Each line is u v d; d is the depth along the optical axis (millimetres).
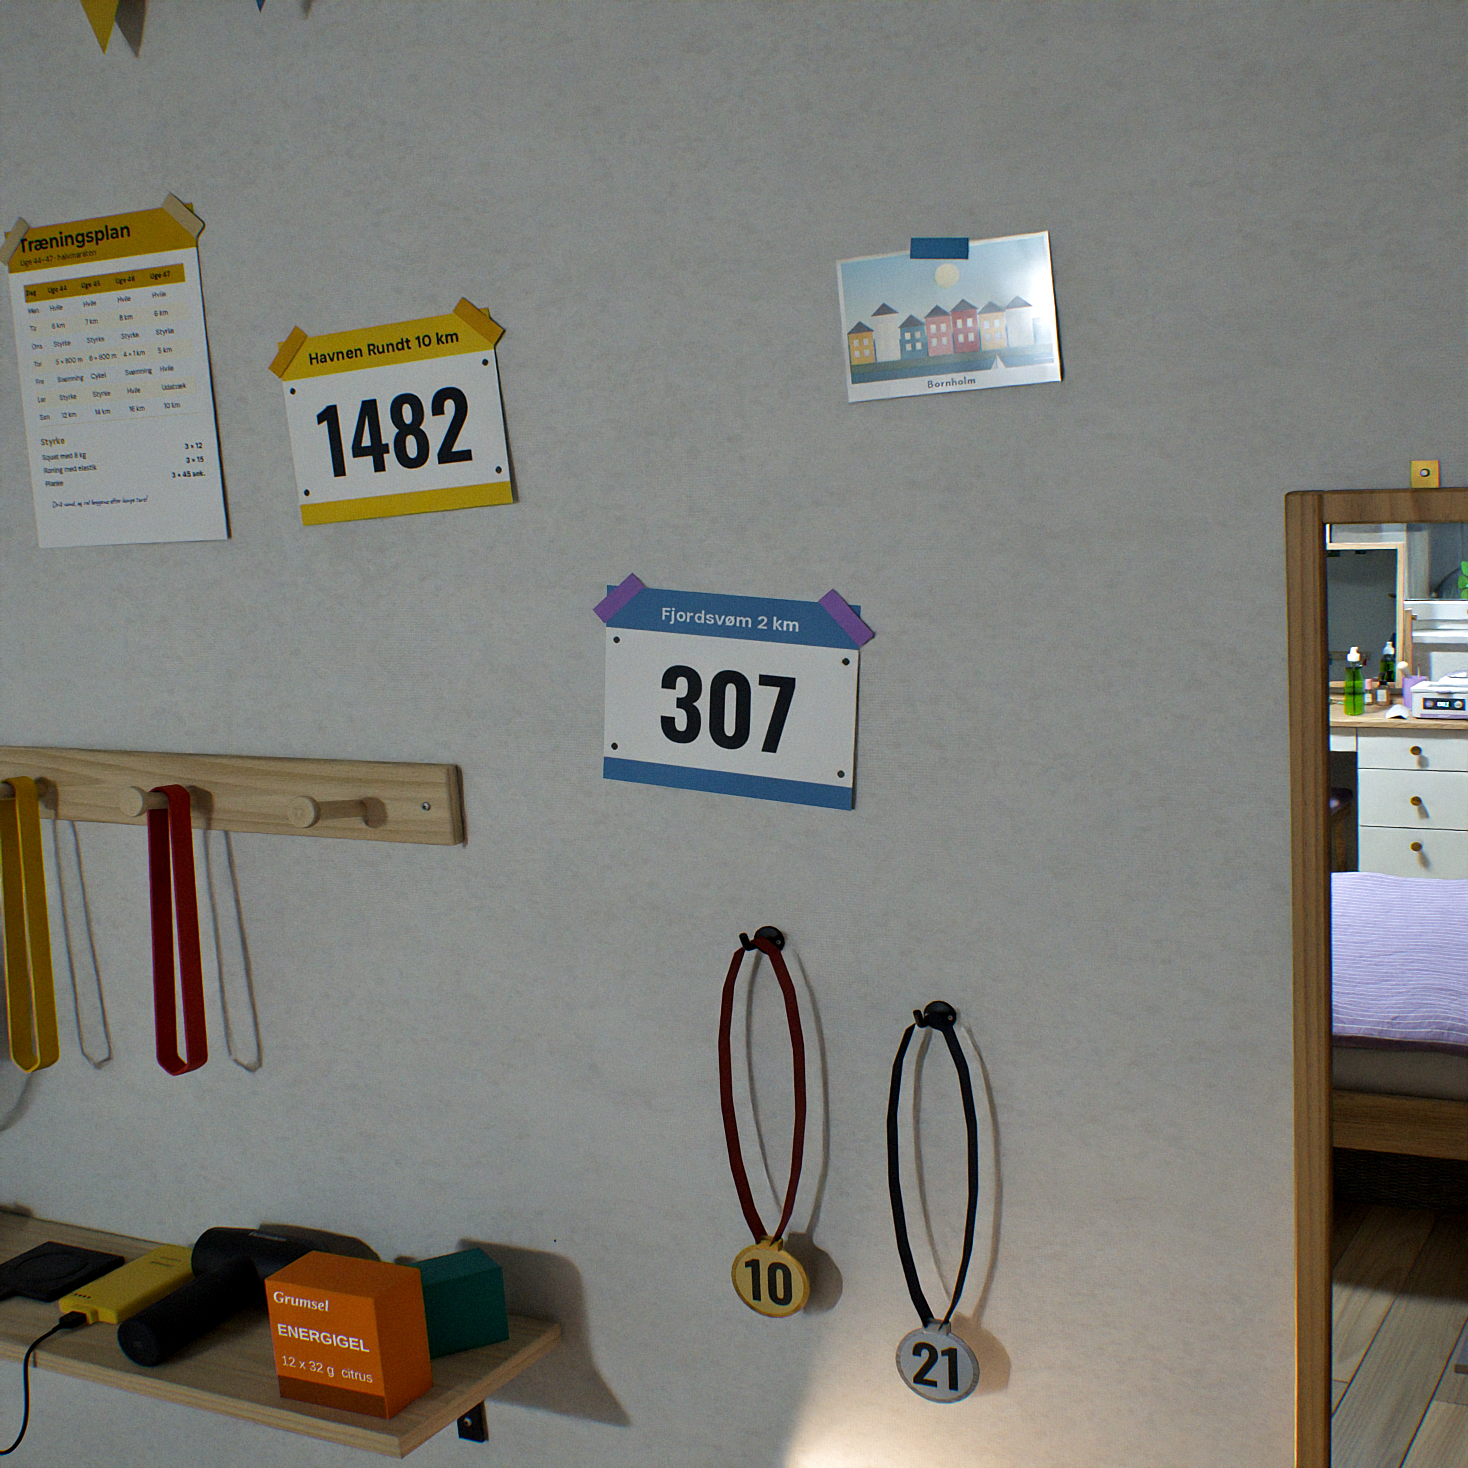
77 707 1837
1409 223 1239
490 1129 1708
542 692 1600
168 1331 1655
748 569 1496
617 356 1512
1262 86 1264
